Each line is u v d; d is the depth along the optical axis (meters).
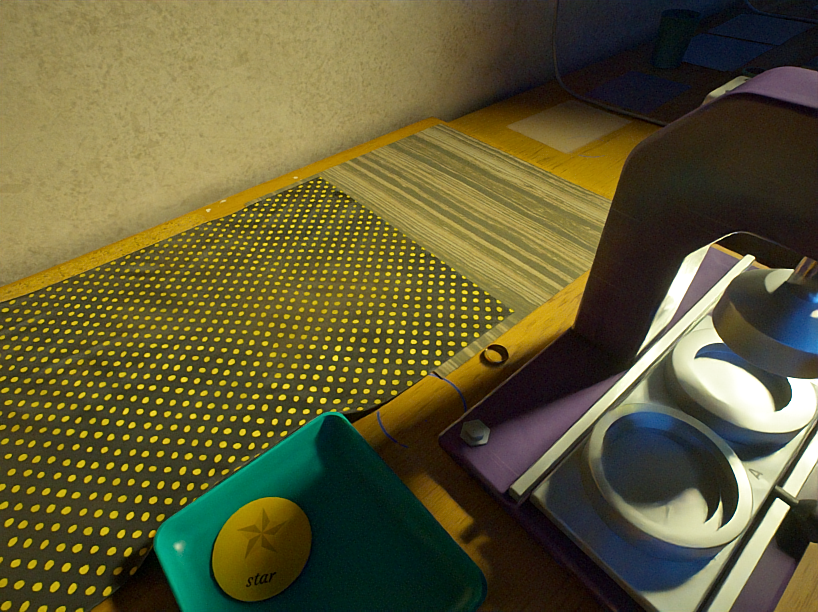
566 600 0.259
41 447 0.328
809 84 0.218
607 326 0.347
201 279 0.451
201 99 0.502
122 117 0.463
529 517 0.277
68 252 0.495
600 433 0.280
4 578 0.271
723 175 0.238
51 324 0.413
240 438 0.332
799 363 0.251
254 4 0.487
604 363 0.357
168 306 0.426
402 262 0.464
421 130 0.680
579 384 0.344
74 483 0.311
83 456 0.325
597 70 0.896
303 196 0.555
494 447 0.310
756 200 0.232
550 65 0.865
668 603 0.234
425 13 0.629
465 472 0.313
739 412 0.292
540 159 0.652
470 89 0.761
